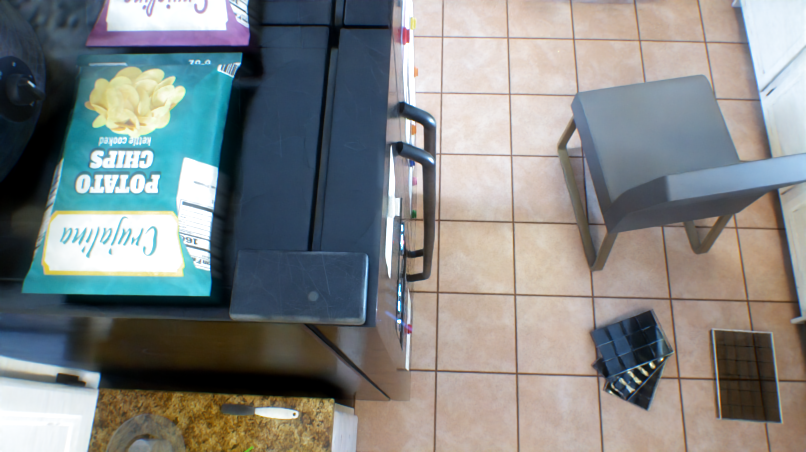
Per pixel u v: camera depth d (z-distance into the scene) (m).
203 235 0.582
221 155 0.659
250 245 0.621
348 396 1.982
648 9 2.805
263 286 0.585
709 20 2.773
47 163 0.663
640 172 2.018
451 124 2.627
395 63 0.804
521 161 2.555
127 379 1.616
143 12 0.668
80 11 0.735
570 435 2.174
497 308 2.343
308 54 0.700
